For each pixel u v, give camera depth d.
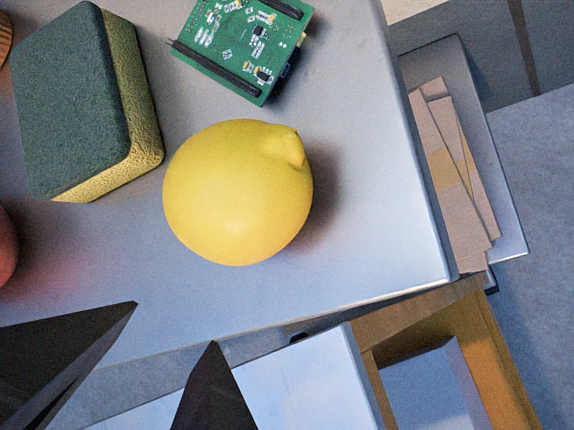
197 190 0.197
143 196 0.285
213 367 0.106
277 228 0.206
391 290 0.227
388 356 0.901
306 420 0.370
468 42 0.749
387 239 0.231
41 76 0.284
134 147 0.264
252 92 0.255
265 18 0.262
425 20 0.652
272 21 0.261
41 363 0.079
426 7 0.621
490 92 0.998
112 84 0.268
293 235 0.220
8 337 0.080
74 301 0.290
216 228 0.198
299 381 0.377
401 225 0.230
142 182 0.287
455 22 0.678
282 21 0.259
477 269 0.623
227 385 0.103
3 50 0.343
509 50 0.817
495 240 0.638
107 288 0.283
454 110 0.668
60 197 0.277
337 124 0.250
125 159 0.264
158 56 0.299
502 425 0.818
